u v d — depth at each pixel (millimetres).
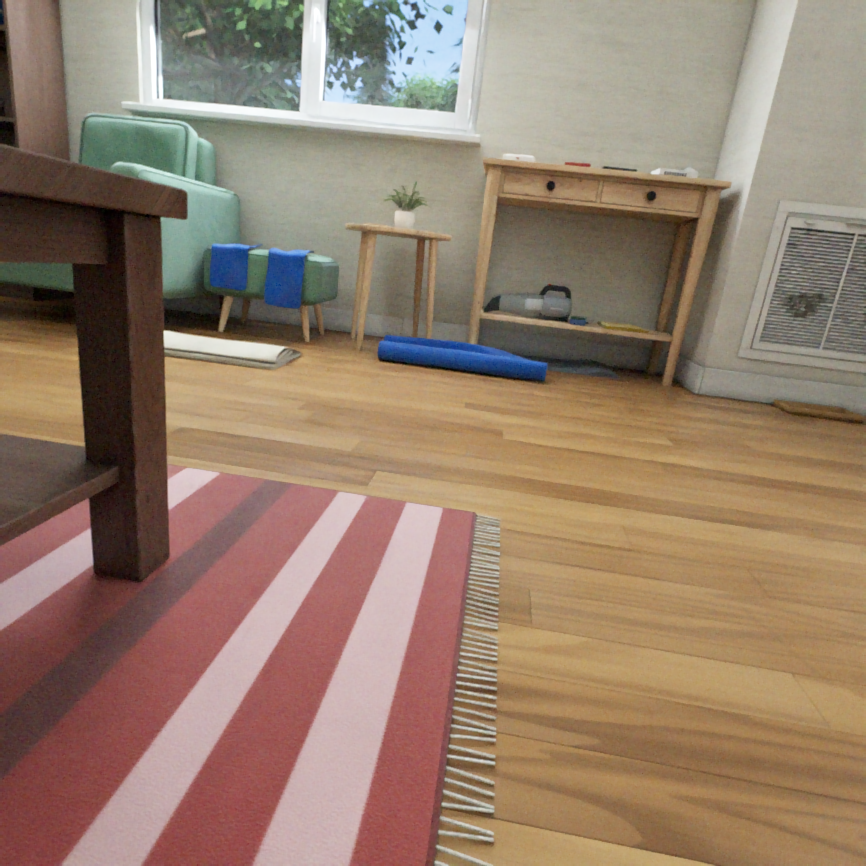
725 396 2244
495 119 2494
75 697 481
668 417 1804
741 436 1668
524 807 436
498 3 2373
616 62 2376
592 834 421
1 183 377
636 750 501
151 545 656
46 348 1761
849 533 1041
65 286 2085
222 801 407
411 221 2399
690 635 678
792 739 535
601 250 2585
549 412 1689
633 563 836
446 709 515
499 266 2662
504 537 871
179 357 1850
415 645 594
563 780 463
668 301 2525
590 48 2374
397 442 1257
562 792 452
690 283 2252
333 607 642
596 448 1384
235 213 2617
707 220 2179
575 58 2391
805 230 2063
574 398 1923
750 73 2196
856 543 1000
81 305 562
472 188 2584
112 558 641
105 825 382
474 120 2529
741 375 2214
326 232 2724
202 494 882
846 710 582
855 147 1970
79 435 1083
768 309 2178
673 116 2403
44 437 1053
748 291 2141
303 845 383
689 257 2252
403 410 1525
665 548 896
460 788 446
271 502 882
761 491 1213
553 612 692
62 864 356
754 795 470
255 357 1844
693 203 2182
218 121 2629
